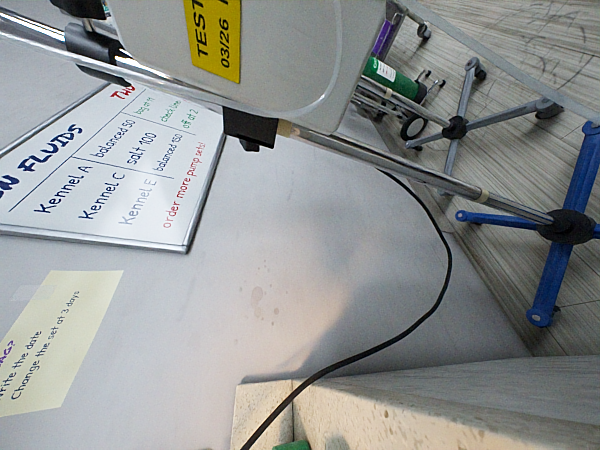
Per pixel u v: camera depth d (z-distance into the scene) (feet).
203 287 1.037
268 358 0.960
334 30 0.342
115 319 0.835
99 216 1.023
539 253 1.720
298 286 1.249
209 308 0.991
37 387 0.658
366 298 1.395
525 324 1.757
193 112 1.882
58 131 1.223
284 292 1.191
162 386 0.772
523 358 1.416
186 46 0.348
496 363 1.149
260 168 1.809
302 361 1.008
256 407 0.785
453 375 0.745
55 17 1.997
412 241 2.049
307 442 0.643
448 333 1.492
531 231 1.783
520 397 0.365
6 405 0.619
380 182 2.589
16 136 1.134
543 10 1.866
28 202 0.941
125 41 0.339
